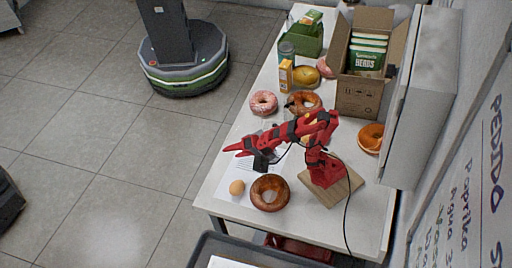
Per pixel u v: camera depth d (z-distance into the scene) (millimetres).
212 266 1080
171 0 2199
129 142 2539
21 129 2693
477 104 415
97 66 3052
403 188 850
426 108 656
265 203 1123
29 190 2367
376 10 1330
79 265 2041
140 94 2813
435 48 684
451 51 676
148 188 2306
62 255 2084
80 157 2494
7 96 2918
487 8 537
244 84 2789
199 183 2297
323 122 985
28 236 2172
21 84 2991
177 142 2505
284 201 1119
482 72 484
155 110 2700
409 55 677
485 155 357
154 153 2465
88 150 2525
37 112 2785
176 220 2158
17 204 2191
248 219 1122
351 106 1286
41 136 2636
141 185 2322
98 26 3392
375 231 1068
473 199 363
